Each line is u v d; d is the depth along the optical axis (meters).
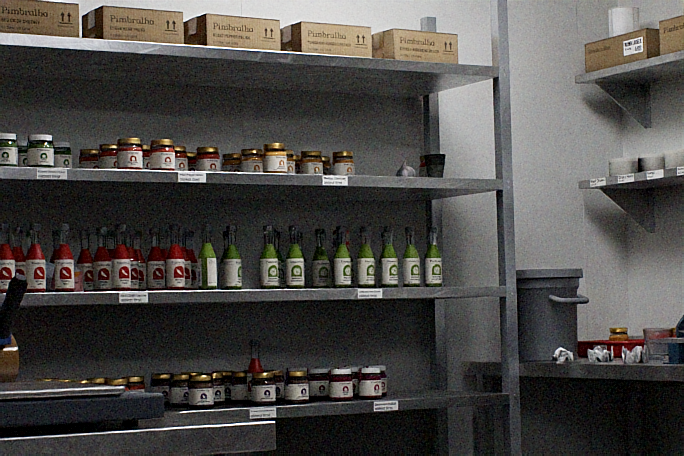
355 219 4.706
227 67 4.168
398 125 4.801
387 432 4.716
